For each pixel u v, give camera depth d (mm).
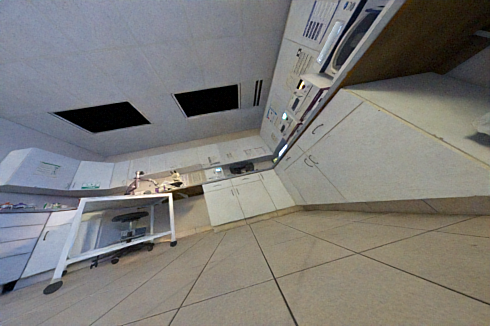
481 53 551
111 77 1539
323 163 909
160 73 1620
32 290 933
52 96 1583
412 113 487
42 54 1235
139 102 1915
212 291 380
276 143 2091
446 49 556
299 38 1019
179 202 2264
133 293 493
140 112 2090
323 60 767
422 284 240
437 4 387
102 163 2325
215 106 2331
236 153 2462
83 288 697
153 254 1164
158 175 2423
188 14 1211
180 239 1748
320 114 785
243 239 907
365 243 440
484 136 407
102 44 1265
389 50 496
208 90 2002
